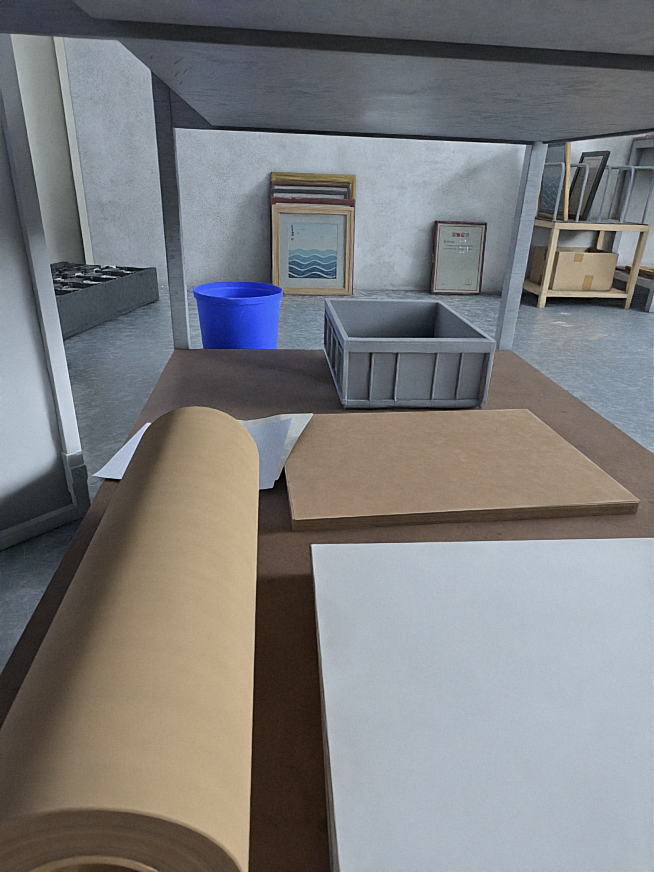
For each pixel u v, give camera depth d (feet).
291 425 3.235
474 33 1.305
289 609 1.988
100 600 1.276
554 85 1.939
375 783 1.277
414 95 2.291
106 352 6.547
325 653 1.621
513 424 3.414
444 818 1.213
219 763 1.033
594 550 2.128
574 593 1.899
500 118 2.979
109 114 9.205
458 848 1.159
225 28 1.377
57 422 3.200
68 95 9.021
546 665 1.609
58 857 0.892
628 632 1.741
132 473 1.895
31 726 1.003
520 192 4.690
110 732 0.967
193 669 1.150
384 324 4.707
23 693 1.125
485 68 1.697
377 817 1.210
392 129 3.882
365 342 3.475
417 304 4.663
